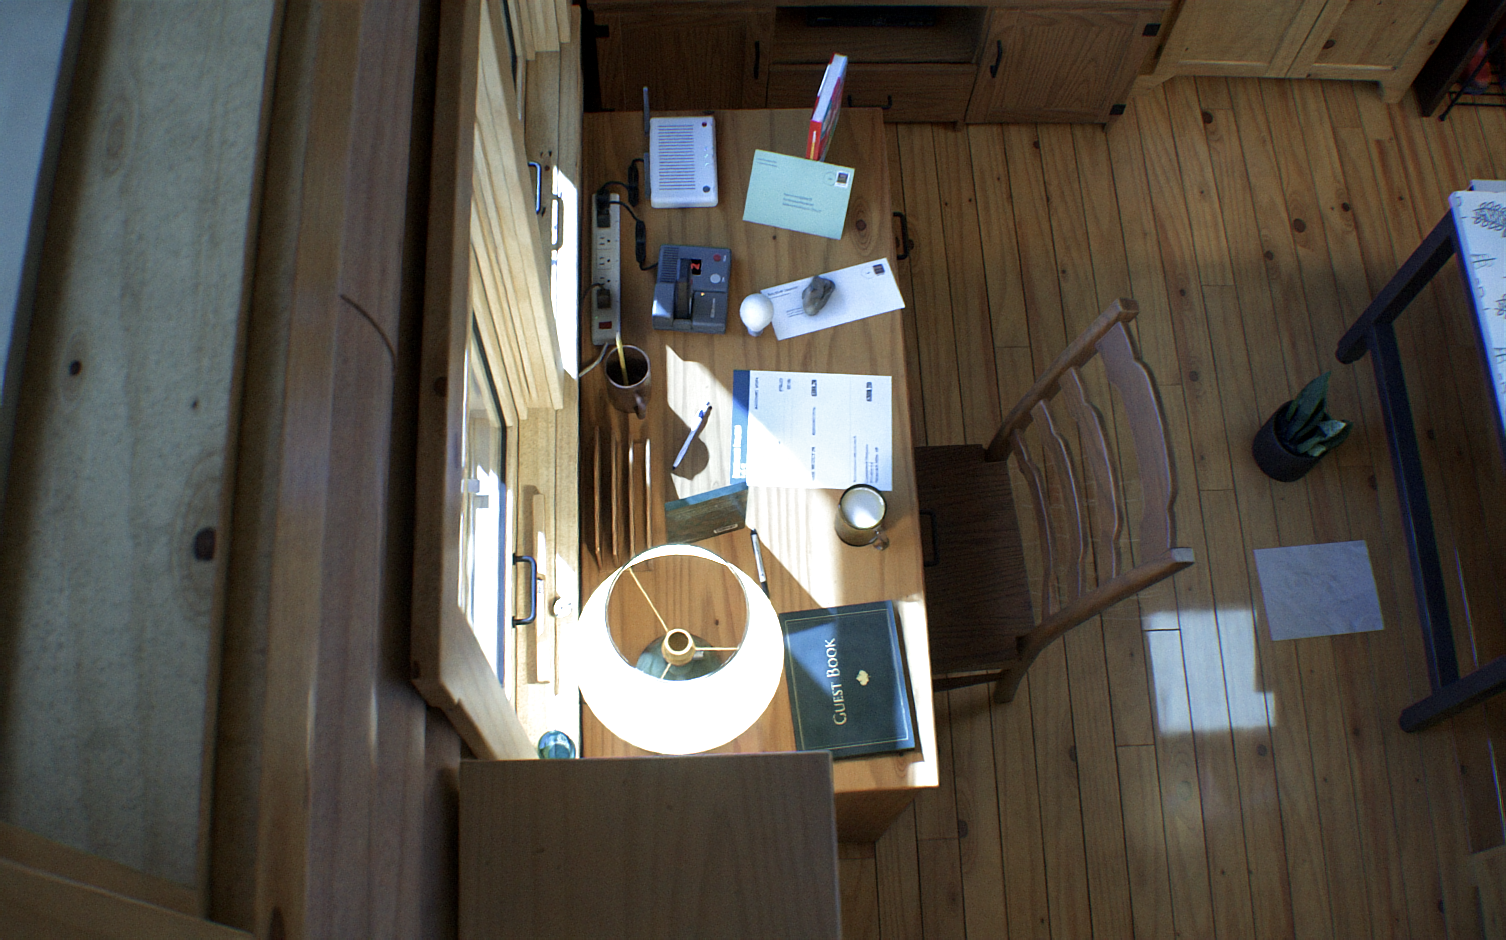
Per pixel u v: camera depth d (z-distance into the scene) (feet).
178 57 2.379
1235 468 11.409
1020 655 9.338
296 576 2.263
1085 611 8.344
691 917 4.027
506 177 5.993
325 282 2.501
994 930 10.165
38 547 2.079
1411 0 11.246
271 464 2.187
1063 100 11.925
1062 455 8.781
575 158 8.712
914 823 10.420
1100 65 11.486
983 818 10.439
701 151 9.301
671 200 9.184
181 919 1.654
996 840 10.386
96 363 2.182
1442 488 11.385
